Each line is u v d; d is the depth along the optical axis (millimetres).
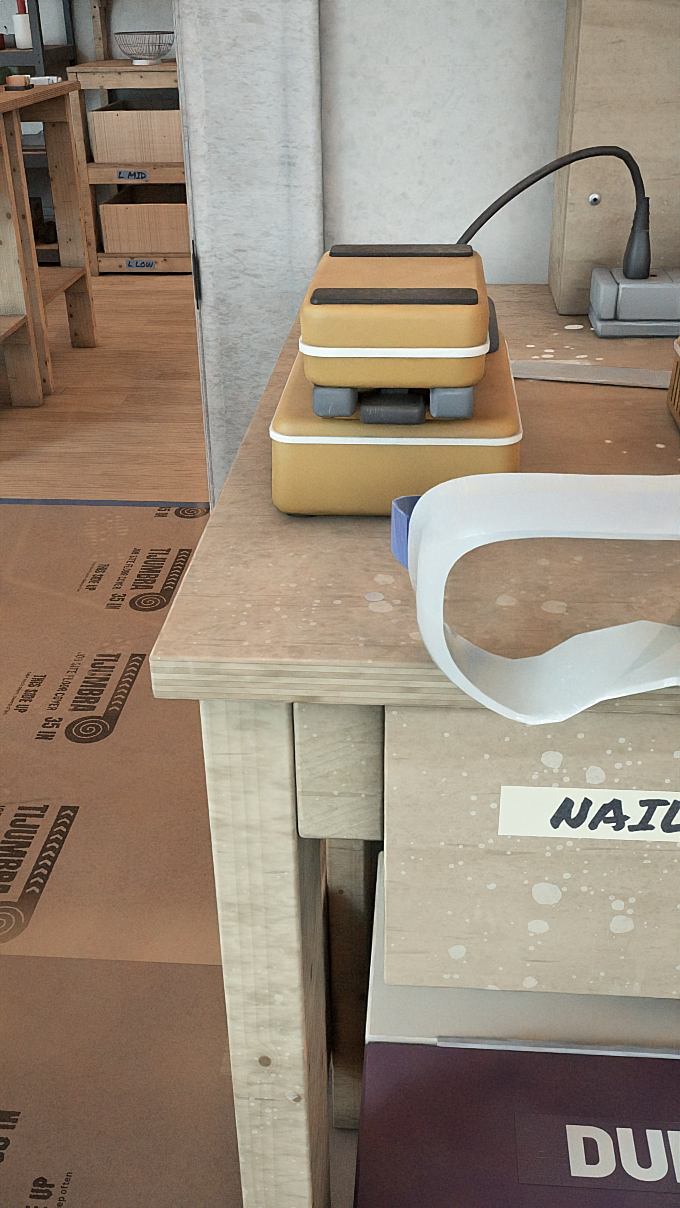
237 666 419
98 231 5095
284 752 472
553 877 465
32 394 3527
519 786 445
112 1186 1237
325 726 465
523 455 590
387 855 467
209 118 901
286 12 852
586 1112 748
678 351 608
